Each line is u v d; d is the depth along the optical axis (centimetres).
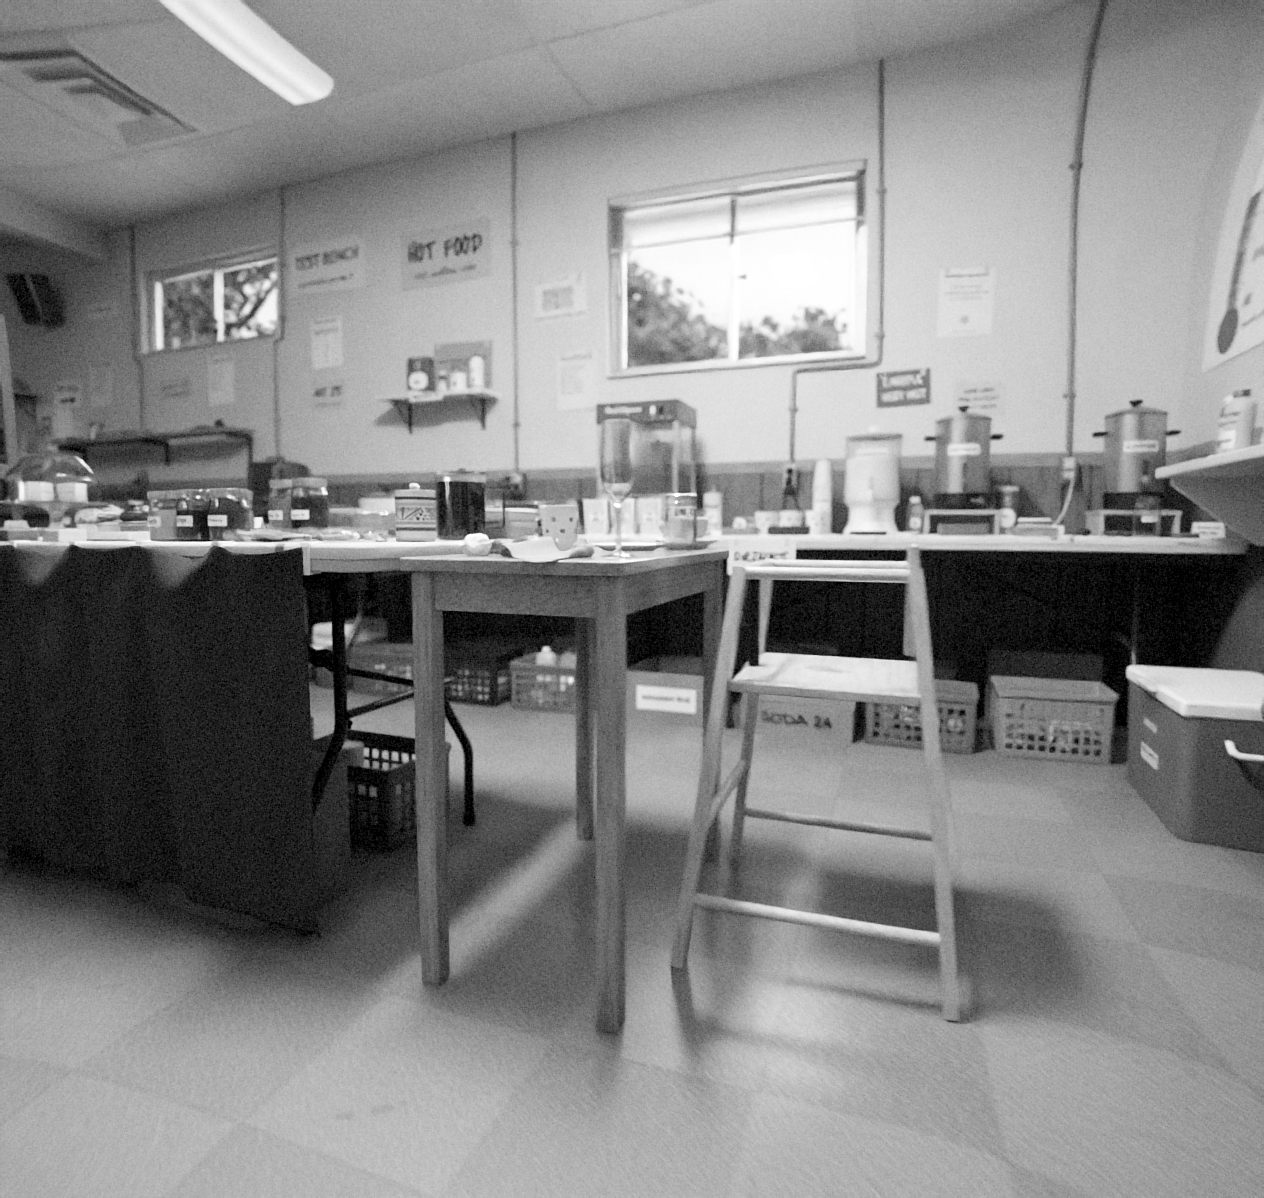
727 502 350.2
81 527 159.3
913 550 120.1
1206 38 275.8
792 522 292.4
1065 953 132.2
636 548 153.6
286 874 128.9
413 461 411.6
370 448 421.2
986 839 184.0
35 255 512.4
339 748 146.8
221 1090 99.6
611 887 111.3
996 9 283.4
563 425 377.4
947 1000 114.3
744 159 334.9
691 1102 98.5
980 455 272.6
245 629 124.2
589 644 180.2
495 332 387.0
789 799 212.5
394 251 405.1
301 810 126.6
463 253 389.7
